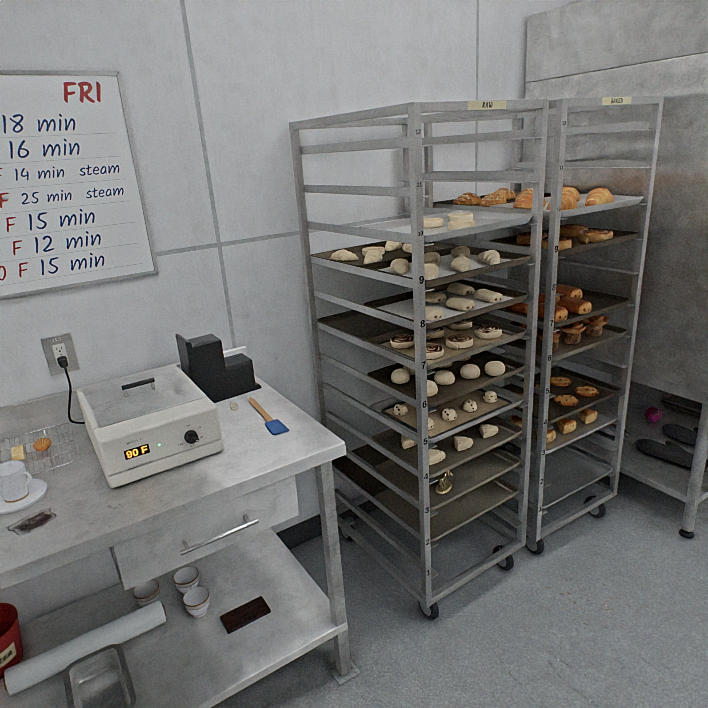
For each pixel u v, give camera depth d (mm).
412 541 2415
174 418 1405
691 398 2141
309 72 1913
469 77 2287
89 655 1625
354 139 2074
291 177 1978
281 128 1911
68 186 1603
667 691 1697
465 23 2207
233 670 1619
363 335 1982
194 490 1347
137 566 1290
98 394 1576
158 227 1776
